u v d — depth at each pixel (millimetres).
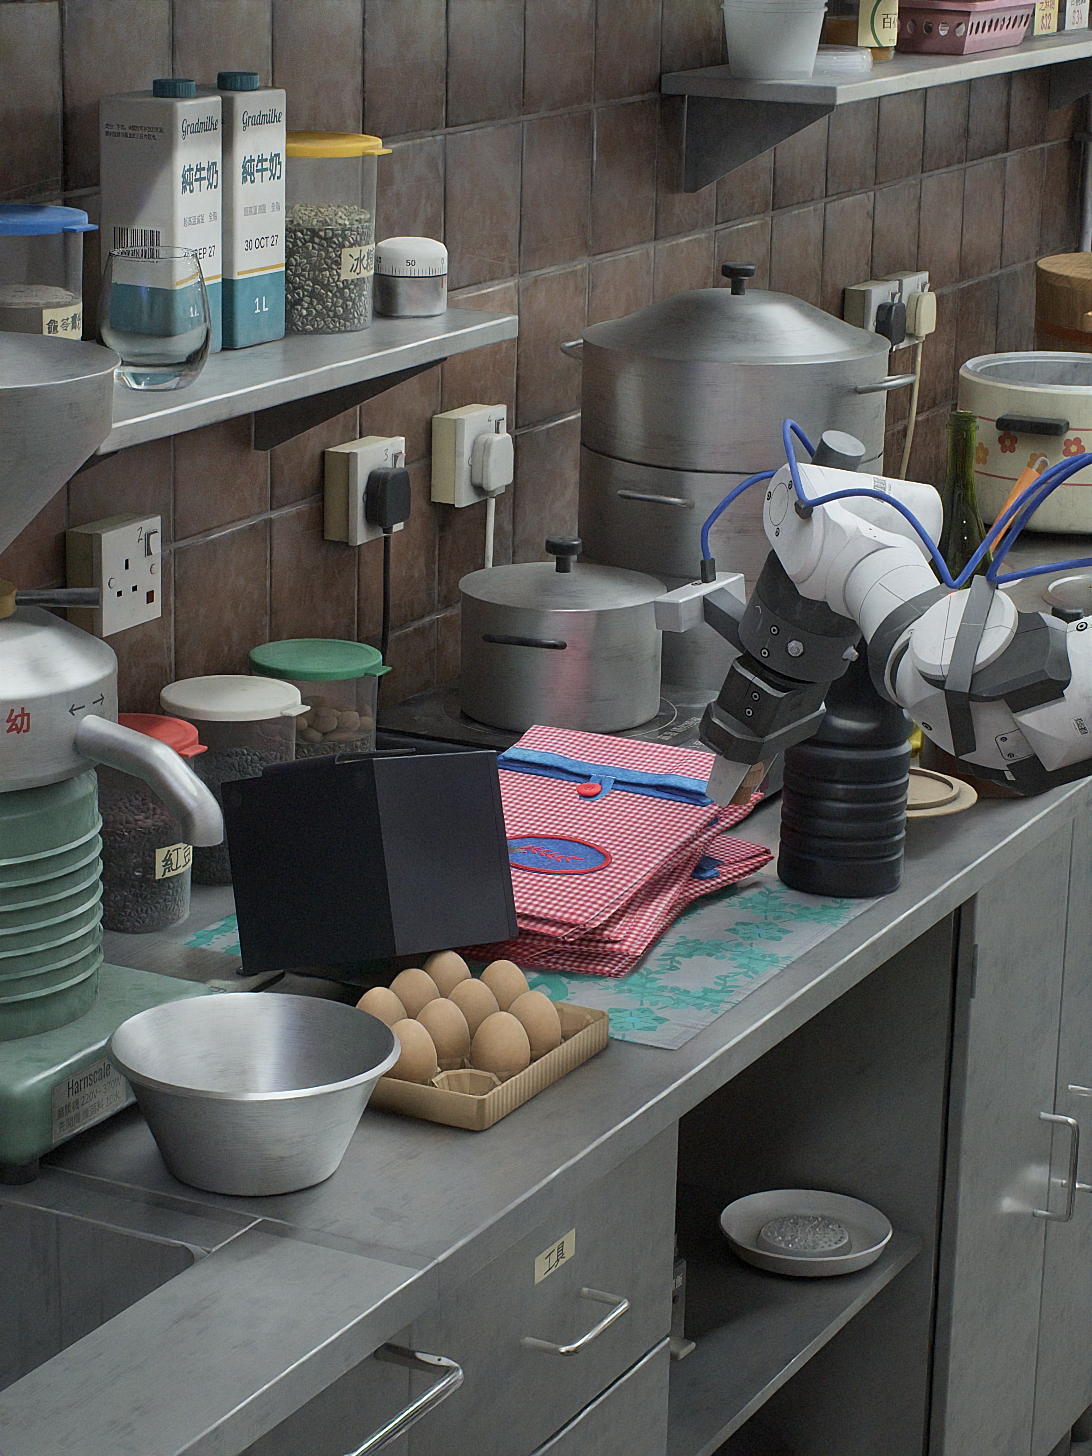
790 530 2549
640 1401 2571
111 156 2677
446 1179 2317
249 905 2614
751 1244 3142
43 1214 2256
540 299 3499
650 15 3629
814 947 2789
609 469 3388
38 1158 2303
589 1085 2487
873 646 2430
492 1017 2452
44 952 2337
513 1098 2429
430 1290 2189
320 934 2573
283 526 3115
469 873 2609
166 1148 2286
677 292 3787
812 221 4091
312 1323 2100
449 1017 2468
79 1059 2317
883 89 3690
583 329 3595
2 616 2324
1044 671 2295
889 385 3337
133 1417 1977
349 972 2702
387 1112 2429
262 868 2605
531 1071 2449
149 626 2943
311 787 2573
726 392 3305
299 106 3037
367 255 2858
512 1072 2445
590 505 3429
